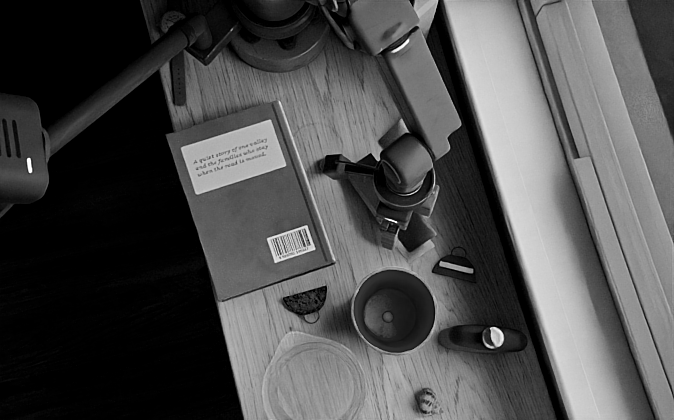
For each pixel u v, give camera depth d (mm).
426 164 859
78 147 1878
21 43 1917
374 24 776
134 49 1920
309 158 1142
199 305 1821
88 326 1809
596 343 956
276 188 1099
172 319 1815
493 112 1001
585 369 951
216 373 1796
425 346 1100
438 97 837
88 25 1928
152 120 1892
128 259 1836
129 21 1932
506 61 1013
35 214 1850
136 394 1786
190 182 1099
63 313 1813
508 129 998
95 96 896
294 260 1083
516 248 978
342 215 1129
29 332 1806
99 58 1915
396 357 1097
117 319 1813
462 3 1025
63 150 1876
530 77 1010
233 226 1089
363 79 1163
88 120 884
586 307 963
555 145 996
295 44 1119
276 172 1103
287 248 1085
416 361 1096
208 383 1792
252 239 1087
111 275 1829
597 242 967
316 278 1113
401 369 1094
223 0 1084
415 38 795
